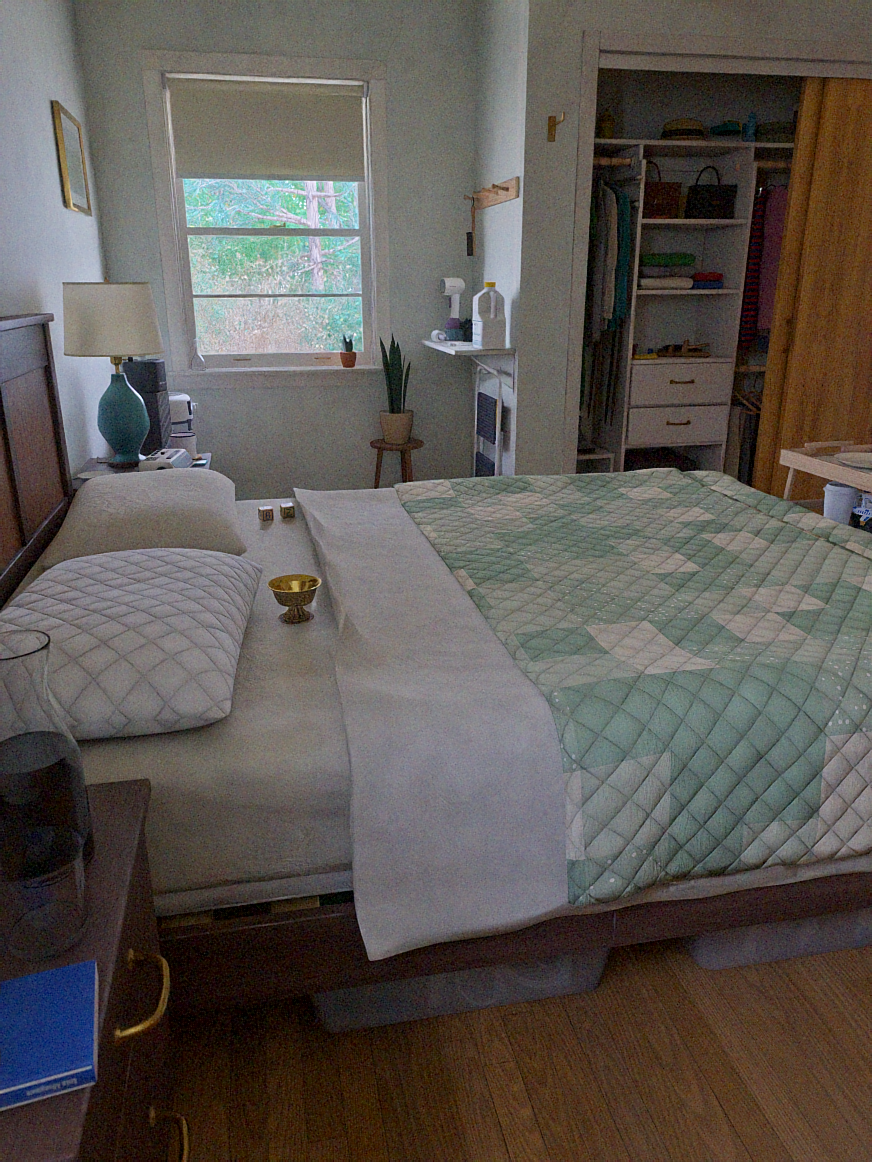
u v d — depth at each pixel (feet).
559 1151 4.128
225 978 4.099
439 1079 4.498
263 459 14.305
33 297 8.328
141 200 12.739
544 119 11.056
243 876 4.075
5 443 6.324
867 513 8.513
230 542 6.319
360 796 3.962
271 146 12.995
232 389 13.850
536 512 7.752
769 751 4.258
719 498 8.144
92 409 10.964
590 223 12.420
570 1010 4.918
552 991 5.049
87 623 4.215
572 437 12.454
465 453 14.958
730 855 4.332
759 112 14.090
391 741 3.998
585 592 5.756
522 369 12.044
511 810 4.129
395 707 4.114
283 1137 4.200
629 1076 4.511
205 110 12.683
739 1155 4.109
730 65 11.289
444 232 13.719
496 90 12.116
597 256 12.633
